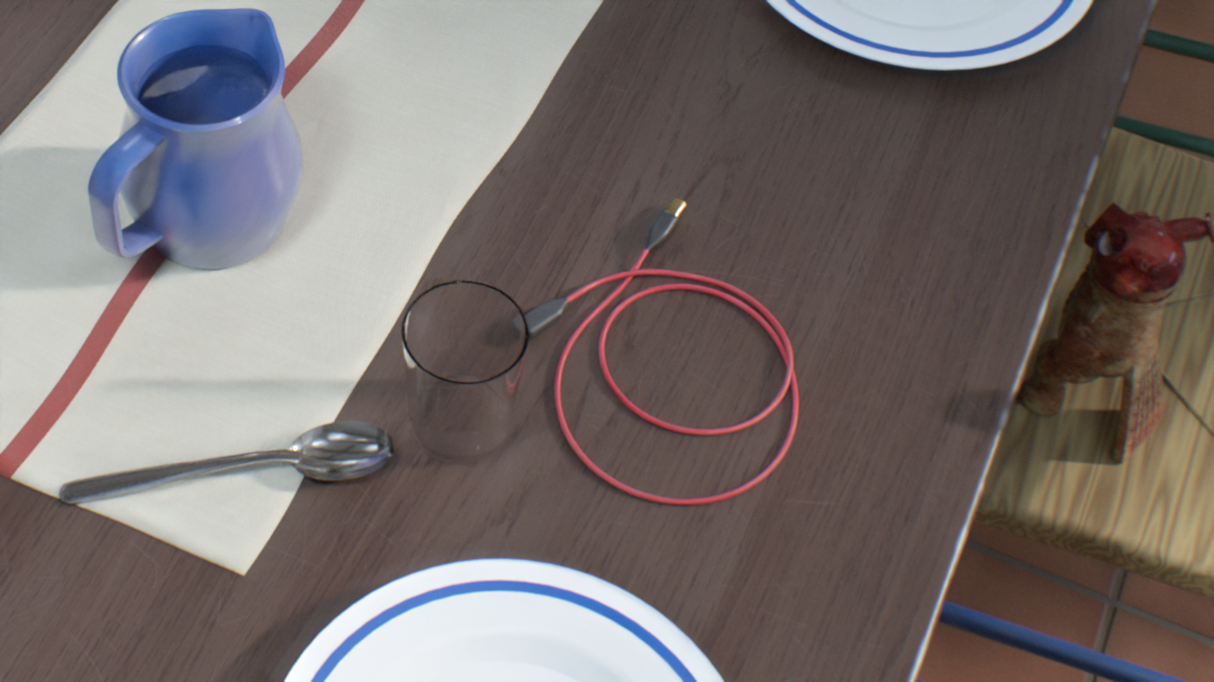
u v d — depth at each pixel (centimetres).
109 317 132.8
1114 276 149.7
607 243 137.2
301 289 134.4
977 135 143.8
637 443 126.9
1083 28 150.7
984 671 198.5
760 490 124.8
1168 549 156.4
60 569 120.9
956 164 142.0
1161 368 167.3
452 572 118.9
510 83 146.5
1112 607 203.1
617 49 148.9
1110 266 150.8
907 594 120.3
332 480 123.6
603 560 121.6
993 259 136.6
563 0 152.0
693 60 148.3
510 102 145.3
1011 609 202.8
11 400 128.5
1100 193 179.4
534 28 150.1
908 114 145.0
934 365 131.0
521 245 137.0
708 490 124.8
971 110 145.3
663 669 115.3
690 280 135.2
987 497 159.4
